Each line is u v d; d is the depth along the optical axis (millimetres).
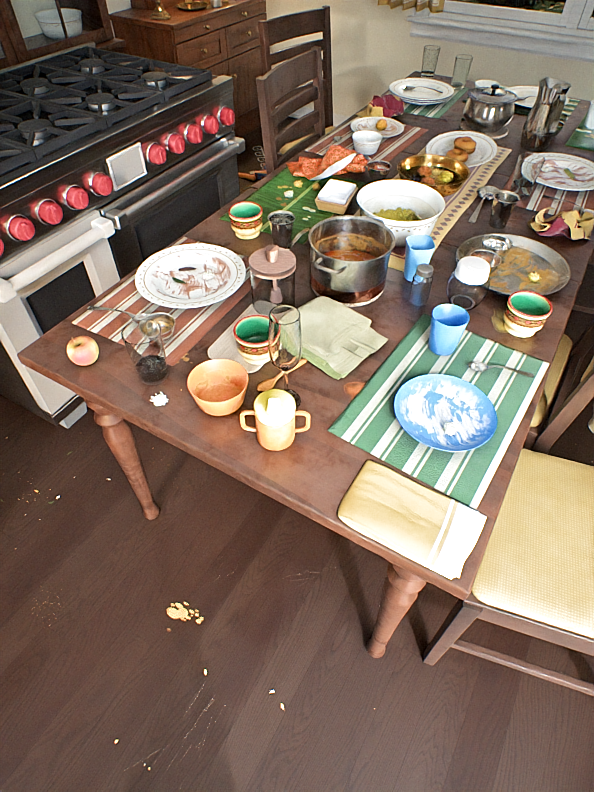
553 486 1191
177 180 1809
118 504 1684
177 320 1146
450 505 824
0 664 1357
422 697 1308
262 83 1652
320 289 1179
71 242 1525
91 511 1666
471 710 1289
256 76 3627
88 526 1630
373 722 1271
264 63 2271
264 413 842
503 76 3150
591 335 1503
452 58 3228
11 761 1215
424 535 779
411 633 1413
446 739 1247
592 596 1019
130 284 1238
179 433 930
